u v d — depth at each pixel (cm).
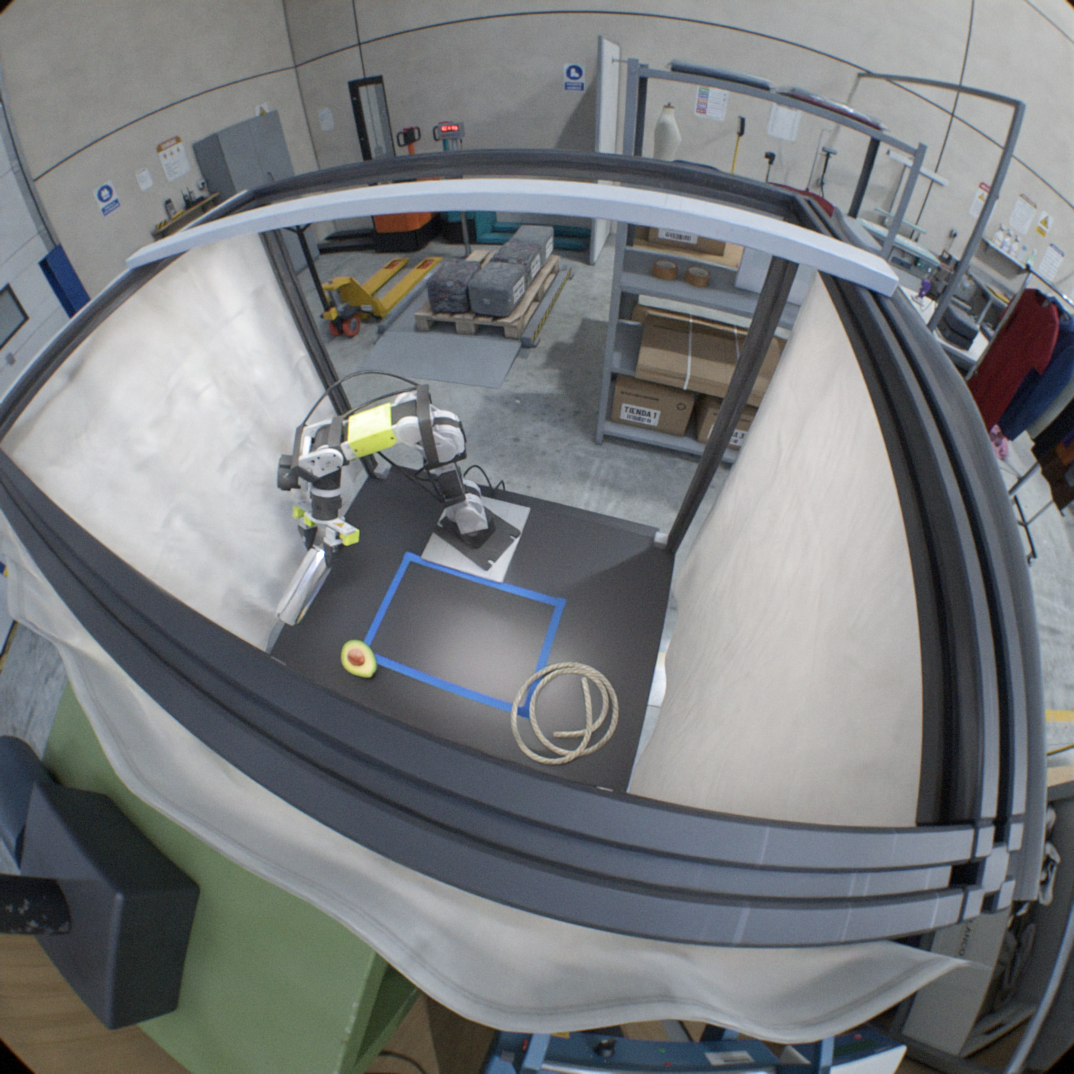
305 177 44.8
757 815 25.3
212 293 52.5
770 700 32.0
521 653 86.8
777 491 43.3
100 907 12.5
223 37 158.2
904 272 270.9
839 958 6.9
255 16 167.3
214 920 21.4
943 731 8.9
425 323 285.5
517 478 219.9
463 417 245.5
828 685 23.6
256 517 77.8
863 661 20.6
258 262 59.9
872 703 17.9
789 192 33.5
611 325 167.6
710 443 68.0
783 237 20.3
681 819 7.3
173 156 202.9
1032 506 203.2
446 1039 41.1
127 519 48.4
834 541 30.1
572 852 7.6
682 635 75.1
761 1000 6.2
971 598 9.4
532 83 276.6
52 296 153.2
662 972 7.1
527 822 7.5
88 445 39.0
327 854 9.6
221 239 30.3
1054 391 94.7
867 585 22.9
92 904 12.4
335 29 223.4
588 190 23.1
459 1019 49.1
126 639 9.3
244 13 153.9
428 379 266.3
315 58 253.4
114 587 10.3
